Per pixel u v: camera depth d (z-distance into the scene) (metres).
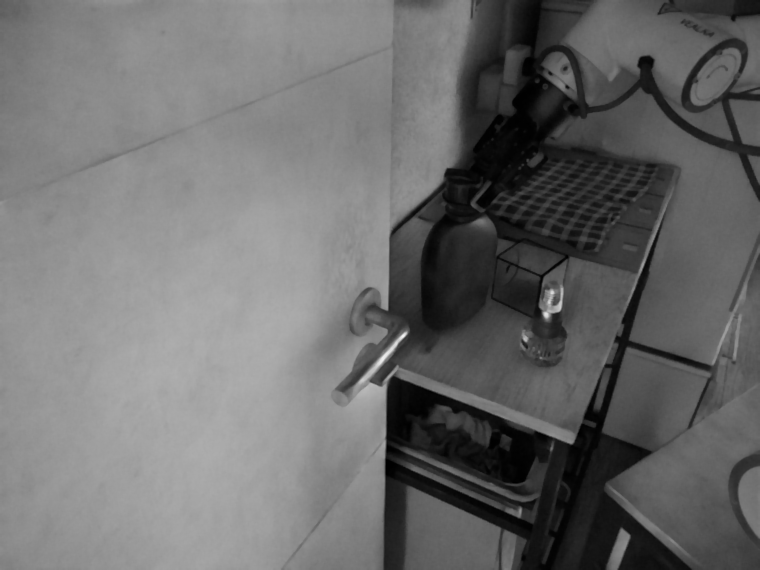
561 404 0.776
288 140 0.481
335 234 0.583
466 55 1.241
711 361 1.624
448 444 1.056
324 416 0.677
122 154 0.356
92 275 0.362
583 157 1.431
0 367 0.329
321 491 0.728
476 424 1.080
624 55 0.688
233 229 0.457
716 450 0.834
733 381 2.132
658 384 1.727
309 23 0.462
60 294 0.347
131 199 0.370
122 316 0.390
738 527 0.737
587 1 1.377
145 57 0.349
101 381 0.391
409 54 1.026
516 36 1.478
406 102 1.065
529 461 1.194
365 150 0.585
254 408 0.552
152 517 0.474
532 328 0.824
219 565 0.580
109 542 0.441
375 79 0.563
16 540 0.371
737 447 0.839
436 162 1.259
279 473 0.627
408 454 0.968
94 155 0.342
